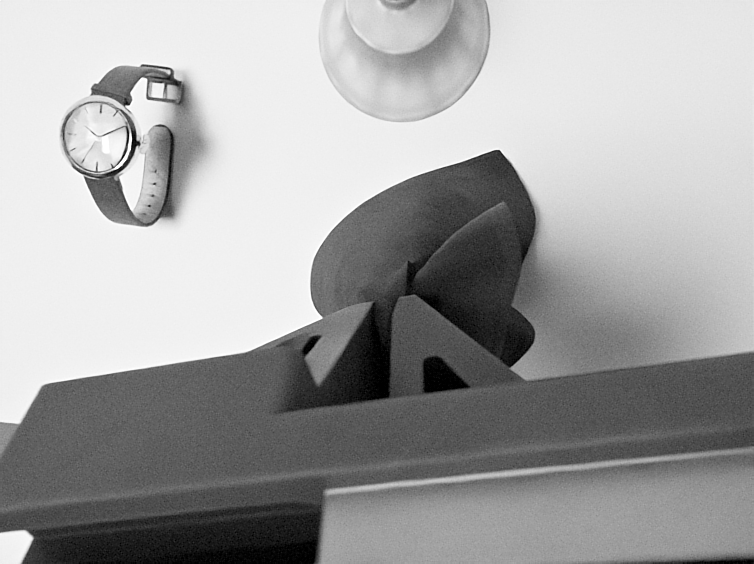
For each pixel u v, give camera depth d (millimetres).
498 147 306
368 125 311
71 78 324
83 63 323
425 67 277
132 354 335
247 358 65
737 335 303
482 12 293
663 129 298
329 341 88
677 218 301
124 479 57
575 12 297
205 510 56
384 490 52
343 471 51
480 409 52
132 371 69
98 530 66
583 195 304
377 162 313
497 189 263
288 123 315
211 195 323
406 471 51
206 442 58
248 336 328
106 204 280
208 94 318
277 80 314
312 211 318
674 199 300
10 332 341
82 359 339
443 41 266
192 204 324
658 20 293
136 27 318
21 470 61
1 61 327
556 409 50
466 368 91
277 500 55
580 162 303
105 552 64
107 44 321
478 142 307
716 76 293
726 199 298
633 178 301
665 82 296
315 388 68
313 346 95
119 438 61
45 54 324
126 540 64
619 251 305
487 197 230
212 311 329
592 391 51
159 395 64
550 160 304
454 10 261
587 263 307
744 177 296
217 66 316
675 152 298
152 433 61
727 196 298
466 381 89
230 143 319
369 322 103
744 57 291
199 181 323
